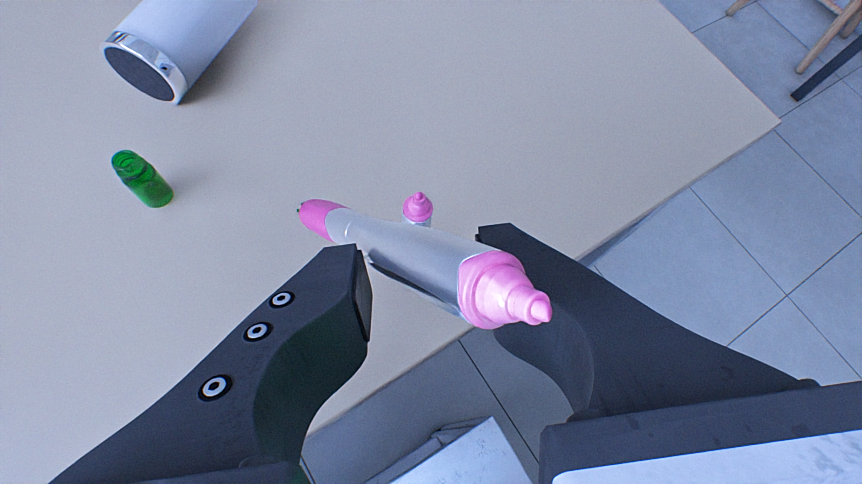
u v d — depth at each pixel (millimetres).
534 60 448
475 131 407
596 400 69
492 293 77
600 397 69
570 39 465
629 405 67
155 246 332
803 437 52
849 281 1241
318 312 94
